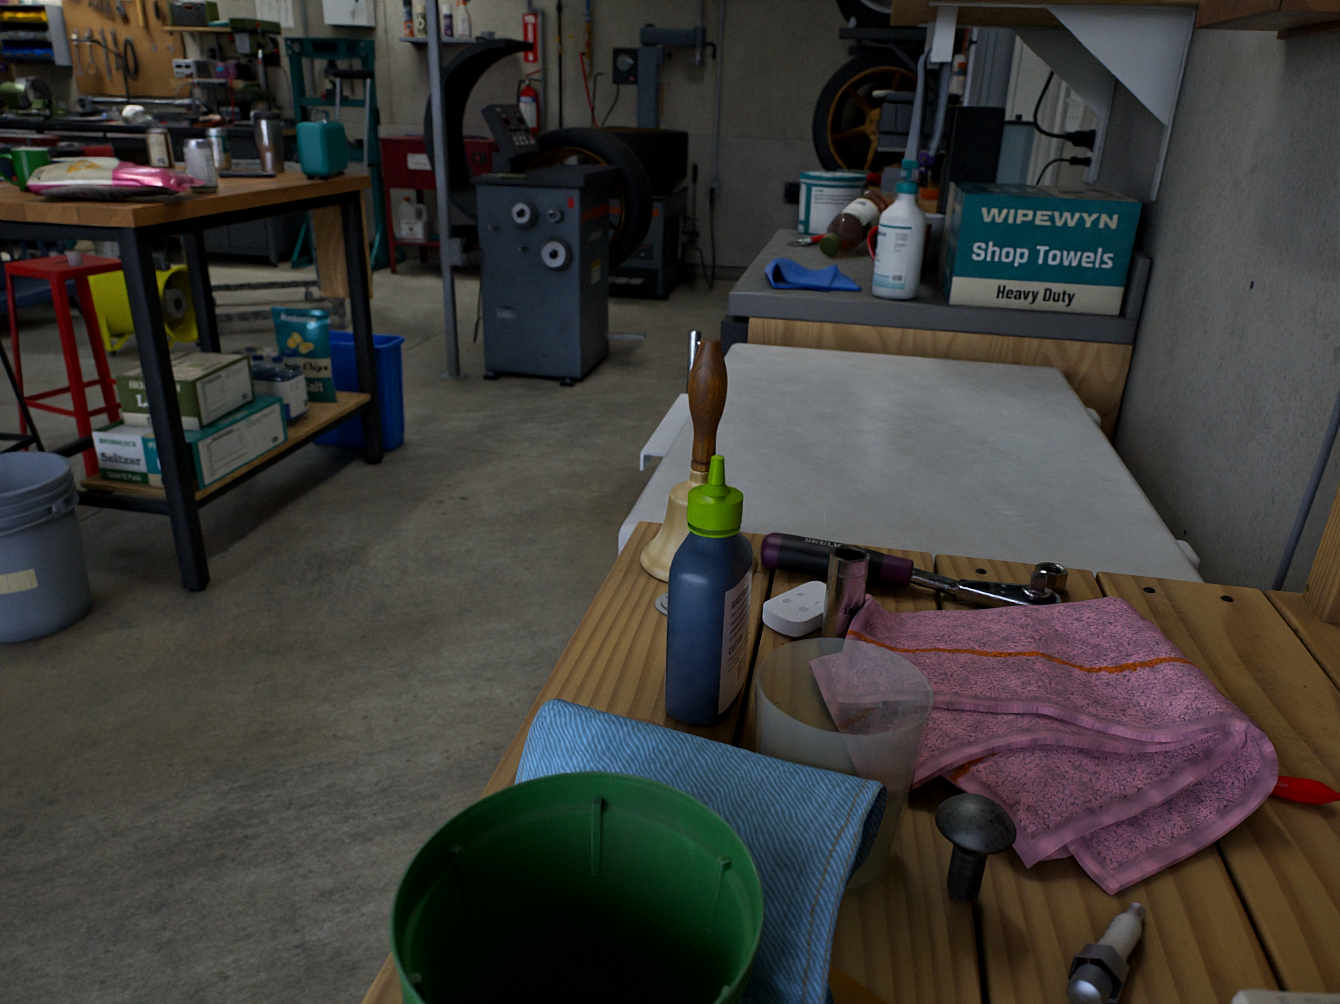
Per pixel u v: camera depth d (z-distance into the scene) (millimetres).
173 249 7434
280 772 1819
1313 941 381
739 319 1580
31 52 7044
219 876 1575
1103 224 1398
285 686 2080
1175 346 1258
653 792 316
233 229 6782
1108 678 498
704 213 6752
